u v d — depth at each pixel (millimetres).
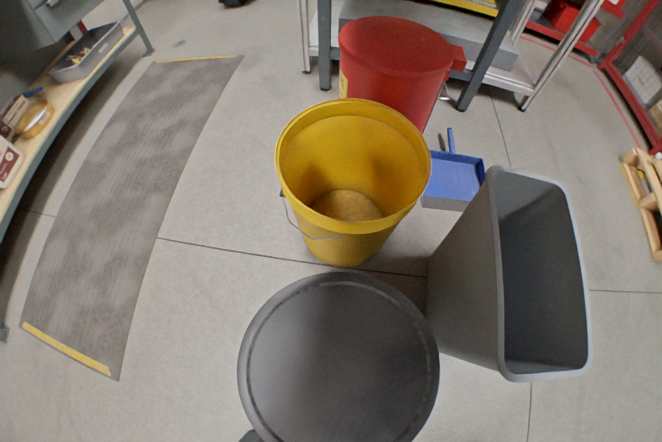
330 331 372
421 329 369
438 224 839
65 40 1072
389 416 323
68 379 586
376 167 722
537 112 1105
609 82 1376
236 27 1343
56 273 718
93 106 1090
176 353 660
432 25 938
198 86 1090
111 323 668
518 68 1015
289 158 577
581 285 344
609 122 1151
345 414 324
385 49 563
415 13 980
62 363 604
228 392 627
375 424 318
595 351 655
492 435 576
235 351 674
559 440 546
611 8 1022
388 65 548
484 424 592
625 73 1193
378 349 362
